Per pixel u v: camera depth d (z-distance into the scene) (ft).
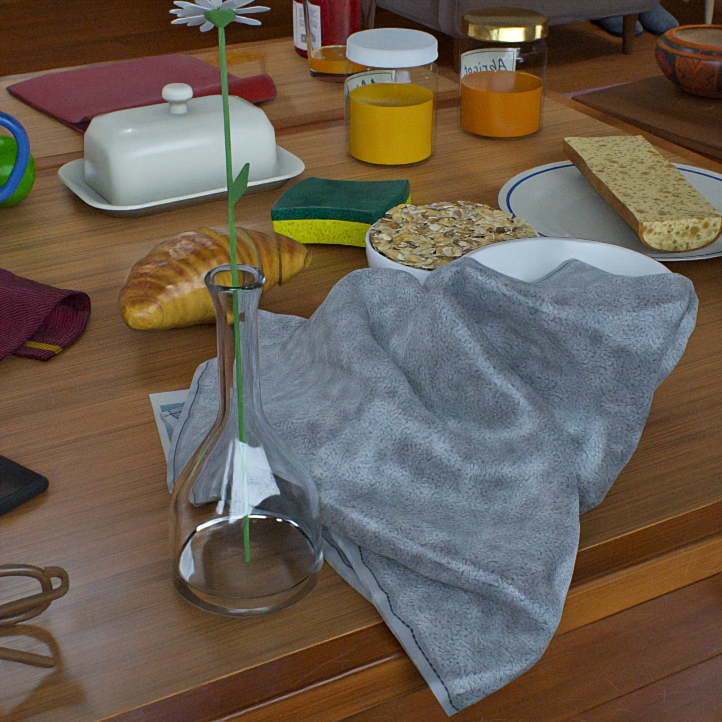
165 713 1.753
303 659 1.849
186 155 3.275
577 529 1.985
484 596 1.925
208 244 2.688
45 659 1.799
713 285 2.934
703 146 6.803
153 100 3.887
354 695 1.851
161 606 1.945
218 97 3.465
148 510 2.162
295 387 2.325
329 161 3.628
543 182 3.345
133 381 2.540
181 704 1.769
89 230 3.195
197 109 3.376
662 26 14.261
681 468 2.278
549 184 3.342
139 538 2.094
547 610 1.867
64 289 2.769
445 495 2.062
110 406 2.456
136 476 2.250
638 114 7.184
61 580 1.834
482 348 2.076
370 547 1.974
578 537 1.990
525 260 2.556
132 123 3.275
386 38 3.537
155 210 3.256
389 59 3.428
